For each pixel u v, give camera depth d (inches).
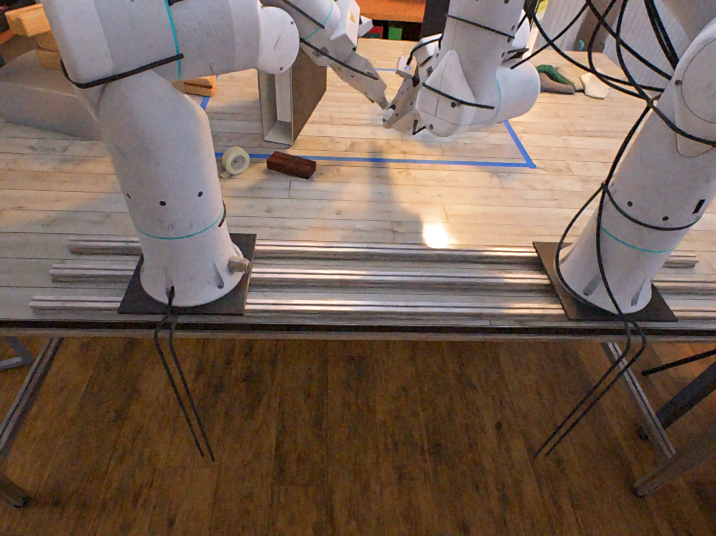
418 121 36.91
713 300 31.36
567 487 55.46
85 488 51.61
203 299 26.53
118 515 49.91
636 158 23.97
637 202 24.40
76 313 26.68
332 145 42.52
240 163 38.04
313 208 35.54
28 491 50.98
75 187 35.32
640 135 23.88
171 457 54.71
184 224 23.21
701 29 22.06
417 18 73.45
